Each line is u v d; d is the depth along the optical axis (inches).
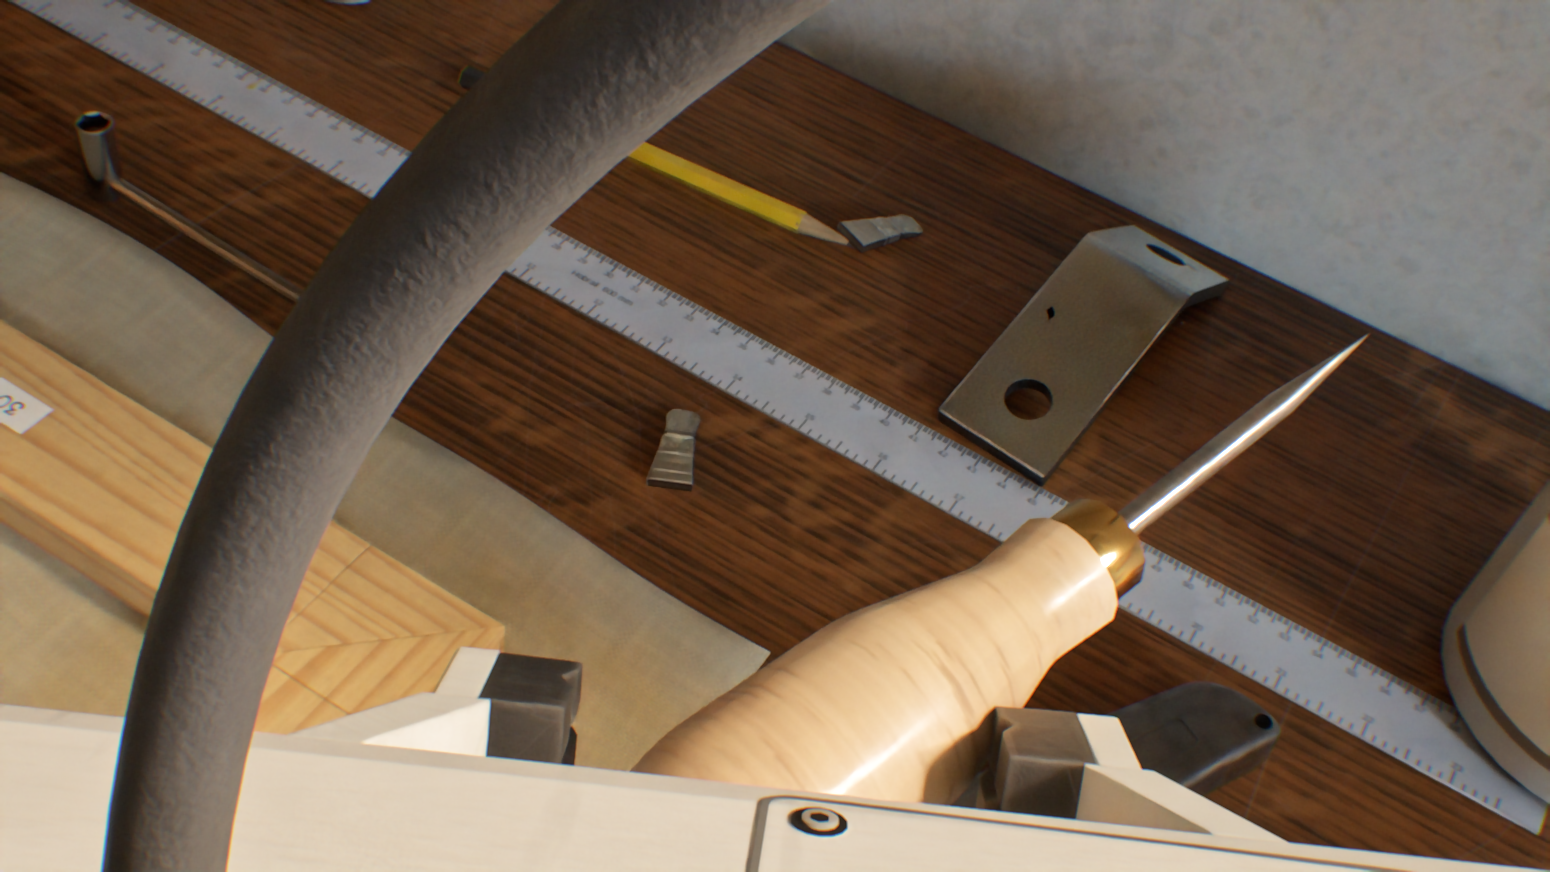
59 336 19.14
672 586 18.09
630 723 16.89
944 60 24.84
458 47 23.57
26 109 21.54
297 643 16.13
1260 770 17.60
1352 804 17.48
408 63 23.19
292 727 15.55
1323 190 22.90
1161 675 18.22
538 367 19.88
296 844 5.17
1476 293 22.65
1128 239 21.73
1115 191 24.69
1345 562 19.63
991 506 19.39
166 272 20.00
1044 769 7.27
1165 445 20.46
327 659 16.07
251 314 19.80
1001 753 7.48
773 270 21.51
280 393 2.00
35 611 16.79
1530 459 21.17
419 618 16.51
